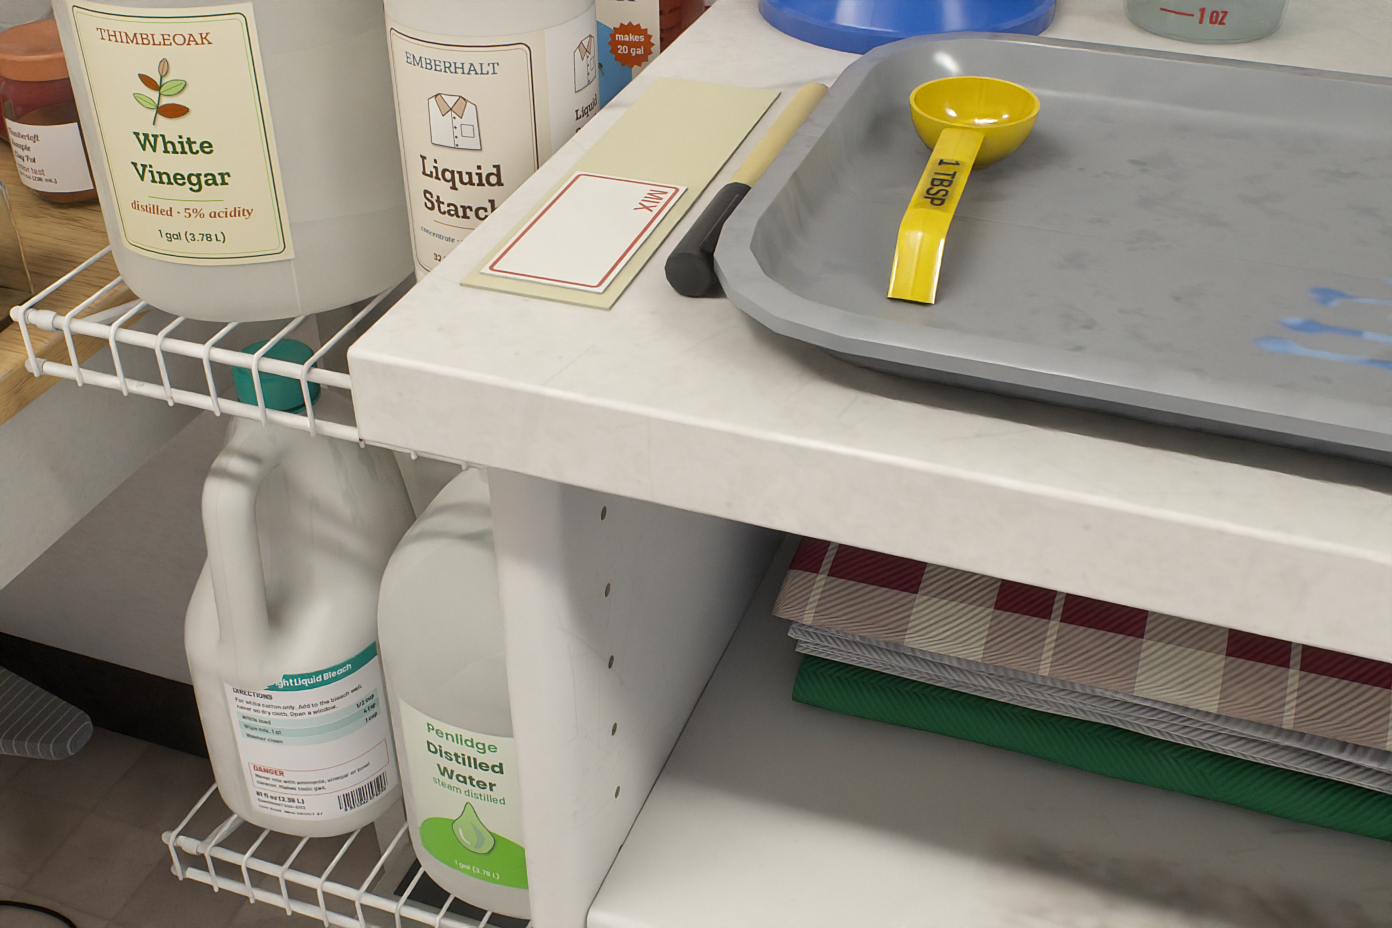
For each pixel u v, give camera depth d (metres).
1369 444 0.358
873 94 0.530
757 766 0.636
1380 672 0.588
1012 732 0.631
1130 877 0.589
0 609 1.595
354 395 0.436
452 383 0.420
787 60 0.598
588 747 0.543
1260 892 0.583
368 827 1.530
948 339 0.387
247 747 0.901
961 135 0.486
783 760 0.639
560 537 0.481
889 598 0.635
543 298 0.448
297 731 0.886
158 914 1.447
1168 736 0.616
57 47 0.906
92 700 1.620
